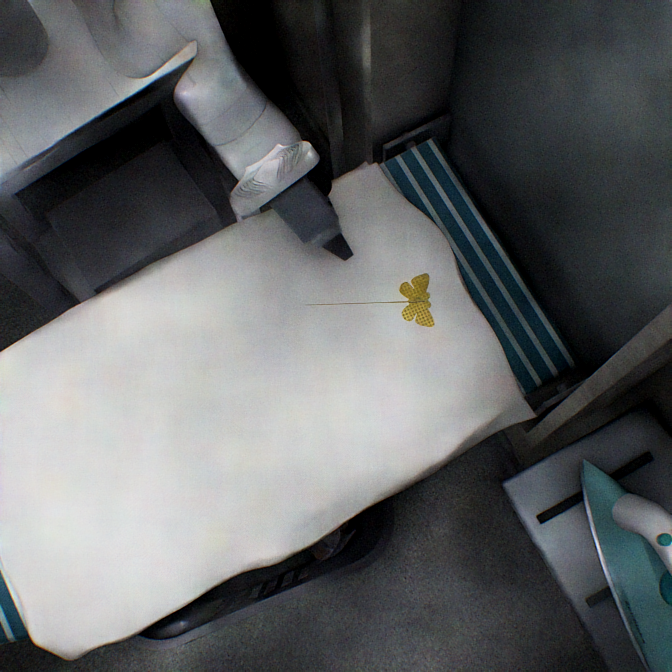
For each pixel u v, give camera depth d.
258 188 0.777
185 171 1.663
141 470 0.955
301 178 0.806
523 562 1.760
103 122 1.101
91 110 1.082
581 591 0.904
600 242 0.852
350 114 1.607
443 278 0.997
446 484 1.807
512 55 0.823
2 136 1.078
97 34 0.692
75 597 0.921
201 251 1.017
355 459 0.948
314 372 0.975
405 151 1.044
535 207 0.966
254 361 0.981
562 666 1.705
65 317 1.005
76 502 0.948
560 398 0.970
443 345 0.977
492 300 0.990
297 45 1.728
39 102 1.088
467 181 1.142
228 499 0.943
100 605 0.916
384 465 0.942
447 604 1.745
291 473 0.947
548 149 0.856
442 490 1.804
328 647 1.733
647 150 0.682
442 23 0.888
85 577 0.927
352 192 1.028
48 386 0.983
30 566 0.932
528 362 0.969
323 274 1.005
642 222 0.750
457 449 0.955
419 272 1.001
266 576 1.770
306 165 0.772
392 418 0.958
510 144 0.941
